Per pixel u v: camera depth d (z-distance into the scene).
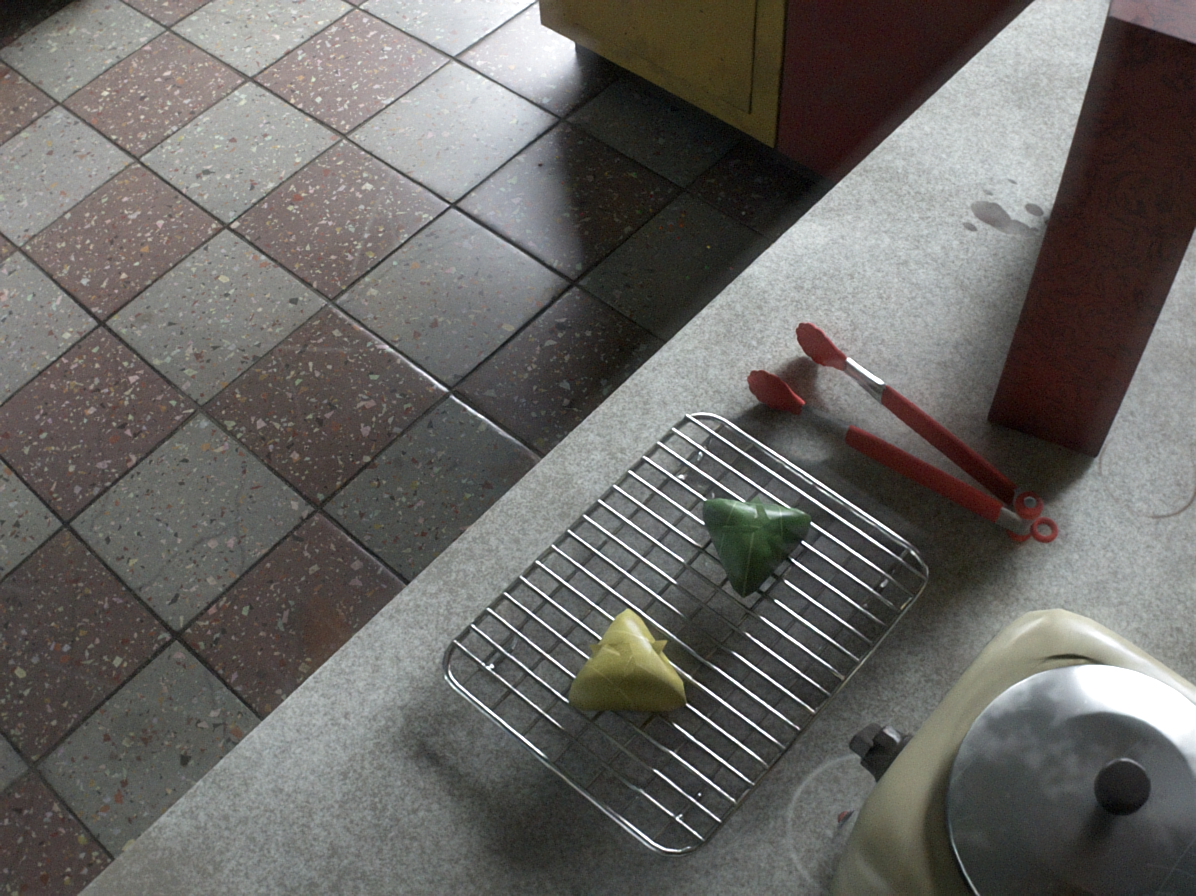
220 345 1.957
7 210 2.147
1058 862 0.527
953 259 0.871
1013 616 0.724
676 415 0.809
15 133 2.259
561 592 0.745
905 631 0.722
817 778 0.678
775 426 0.801
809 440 0.795
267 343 1.956
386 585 1.723
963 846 0.542
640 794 0.659
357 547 1.756
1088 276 0.672
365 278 2.018
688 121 2.184
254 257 2.054
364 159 2.164
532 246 2.039
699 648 0.722
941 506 0.766
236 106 2.257
